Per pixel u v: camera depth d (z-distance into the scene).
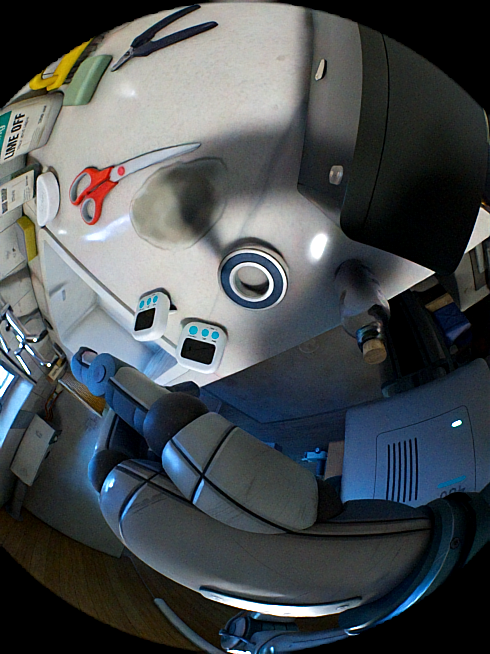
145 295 0.274
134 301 0.291
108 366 0.060
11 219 0.180
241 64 0.059
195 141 0.122
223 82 0.076
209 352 0.257
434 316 0.760
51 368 0.898
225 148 0.123
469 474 0.070
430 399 0.182
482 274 0.363
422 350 0.376
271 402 2.270
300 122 0.094
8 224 0.179
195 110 0.099
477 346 0.685
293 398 2.075
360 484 0.185
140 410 0.051
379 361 0.104
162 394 0.056
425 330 0.399
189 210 0.171
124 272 0.253
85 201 0.170
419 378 0.352
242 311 0.244
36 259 0.302
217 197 0.157
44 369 0.793
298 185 0.115
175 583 0.722
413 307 0.472
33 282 0.387
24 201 0.145
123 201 0.176
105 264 0.252
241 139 0.115
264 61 0.054
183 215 0.176
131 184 0.160
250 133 0.110
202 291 0.240
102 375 0.059
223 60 0.056
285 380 1.873
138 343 0.858
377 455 0.197
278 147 0.114
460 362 0.636
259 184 0.141
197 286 0.237
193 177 0.147
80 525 0.780
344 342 1.350
